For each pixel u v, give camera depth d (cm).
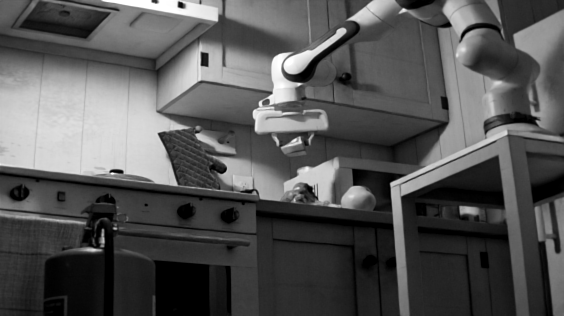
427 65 324.8
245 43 291.4
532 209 182.3
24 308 188.4
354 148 336.9
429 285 256.6
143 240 213.7
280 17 302.3
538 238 257.6
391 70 316.6
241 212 229.4
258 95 290.9
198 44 284.3
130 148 294.2
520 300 175.4
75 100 291.2
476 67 219.1
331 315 238.0
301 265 239.5
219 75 281.1
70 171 281.4
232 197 228.0
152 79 307.7
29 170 205.5
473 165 197.1
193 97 291.3
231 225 226.7
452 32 326.7
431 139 326.6
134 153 294.2
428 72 323.7
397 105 310.7
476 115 307.9
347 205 256.8
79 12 272.2
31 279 190.8
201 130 297.5
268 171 315.5
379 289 247.6
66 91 290.9
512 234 181.2
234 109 302.8
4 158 272.6
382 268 250.2
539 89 276.8
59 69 292.5
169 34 290.8
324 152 329.7
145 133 298.8
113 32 288.0
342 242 247.3
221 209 227.1
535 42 281.6
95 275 160.3
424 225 257.8
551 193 225.3
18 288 189.0
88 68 297.7
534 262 177.4
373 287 246.5
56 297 160.7
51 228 197.4
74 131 287.0
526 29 286.1
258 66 290.4
